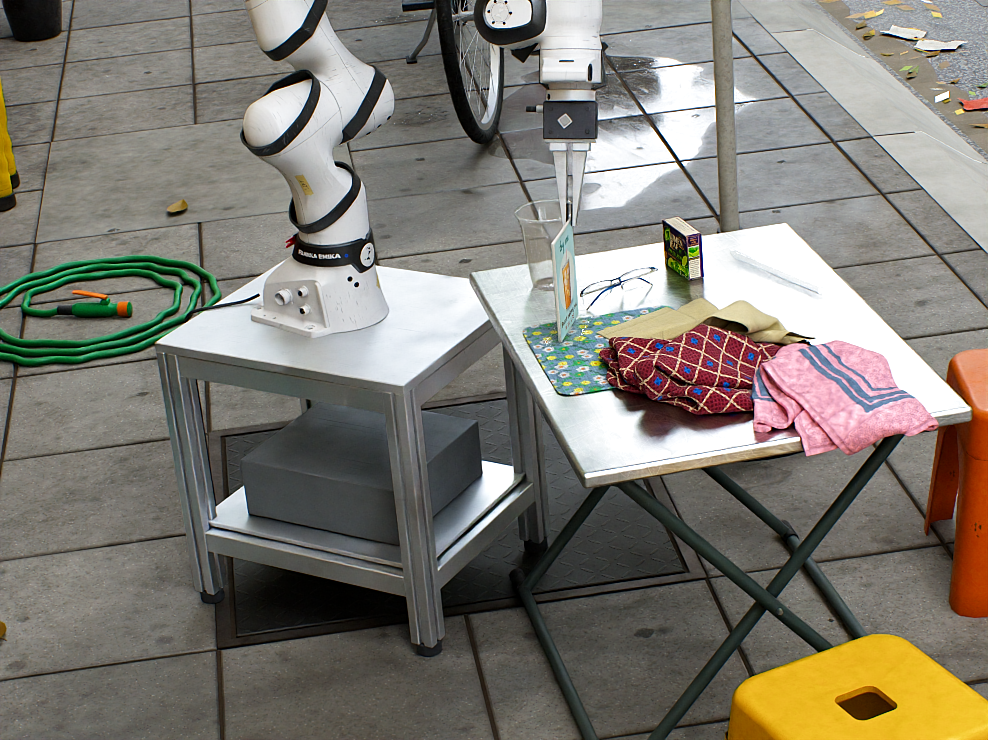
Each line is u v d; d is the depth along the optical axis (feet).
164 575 11.867
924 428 8.780
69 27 23.009
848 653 8.612
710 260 10.636
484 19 9.755
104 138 19.267
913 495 11.988
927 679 8.398
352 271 10.766
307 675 10.808
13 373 14.623
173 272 15.998
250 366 10.644
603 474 8.678
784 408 8.981
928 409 8.935
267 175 17.951
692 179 16.999
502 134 18.423
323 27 10.427
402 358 10.476
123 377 14.395
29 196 17.969
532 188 17.110
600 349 9.749
